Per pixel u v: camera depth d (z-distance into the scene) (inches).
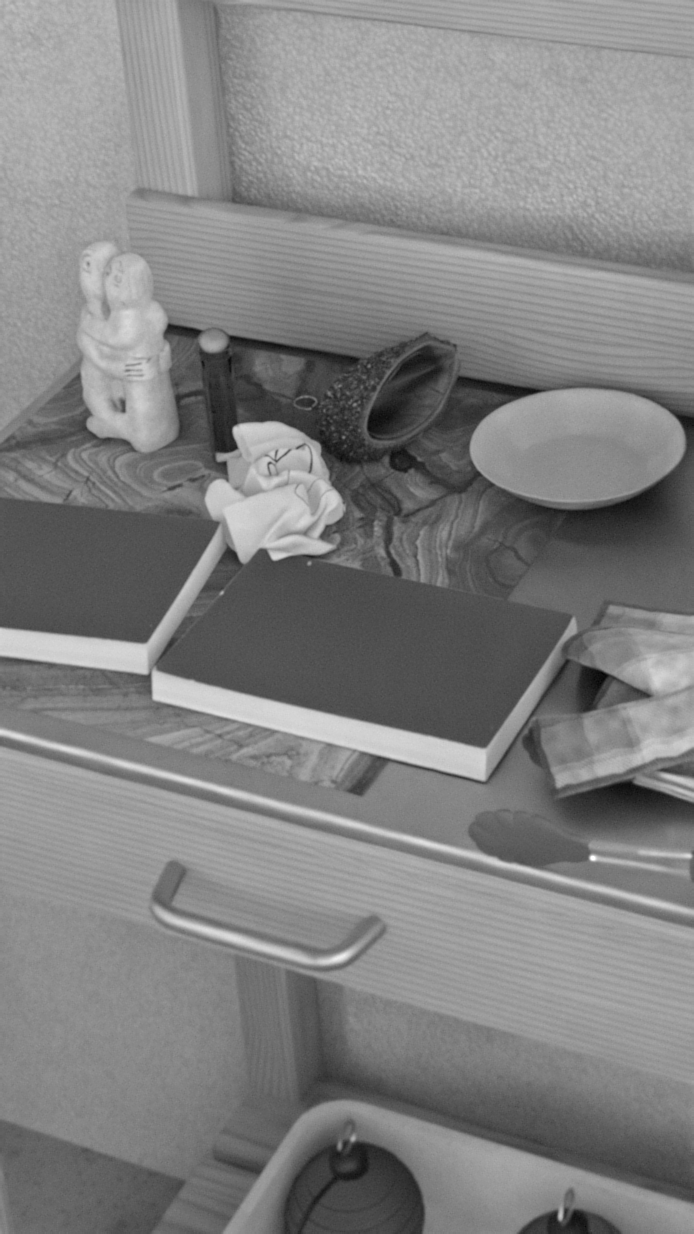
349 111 60.06
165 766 46.87
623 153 57.37
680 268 58.13
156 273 61.18
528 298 56.83
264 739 47.37
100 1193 82.03
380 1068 75.57
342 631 49.19
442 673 47.80
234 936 46.84
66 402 58.92
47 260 66.36
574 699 47.91
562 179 58.39
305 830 45.84
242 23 60.21
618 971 44.99
